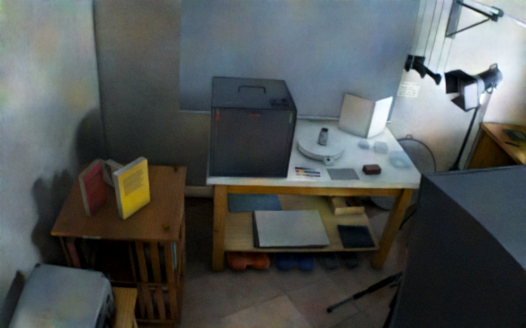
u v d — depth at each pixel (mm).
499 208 820
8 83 1172
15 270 1228
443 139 2727
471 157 2843
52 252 1611
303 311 2031
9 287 1162
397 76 2274
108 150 2542
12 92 1209
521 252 746
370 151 2184
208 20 2011
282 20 2045
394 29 2113
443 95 2530
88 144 2157
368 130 2278
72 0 1691
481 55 2385
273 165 1831
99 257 1611
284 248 2191
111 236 1384
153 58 2239
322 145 2106
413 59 2224
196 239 2432
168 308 1733
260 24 2048
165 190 1656
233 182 1844
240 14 2009
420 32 2278
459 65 2416
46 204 1561
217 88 1819
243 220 2365
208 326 1892
